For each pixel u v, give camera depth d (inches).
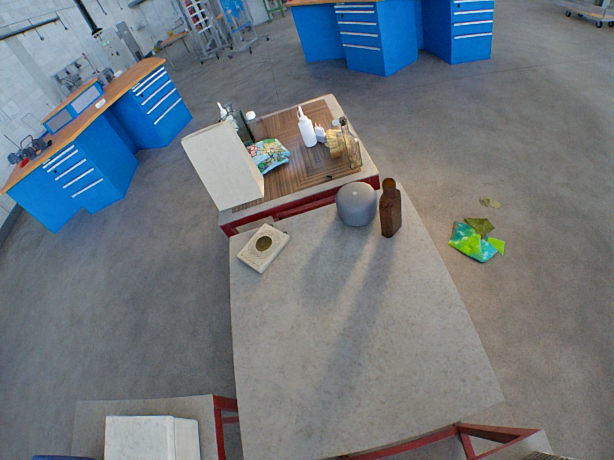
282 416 18.17
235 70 164.01
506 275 47.57
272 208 32.02
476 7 83.96
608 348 32.34
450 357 17.91
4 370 61.37
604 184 51.36
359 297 22.82
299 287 24.78
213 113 126.12
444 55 105.87
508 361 38.30
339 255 25.80
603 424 26.01
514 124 72.54
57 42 195.77
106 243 86.50
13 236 127.72
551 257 46.35
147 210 90.70
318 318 22.56
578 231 47.25
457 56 101.23
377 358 19.39
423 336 19.46
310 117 42.02
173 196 90.99
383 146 79.12
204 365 51.70
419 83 98.41
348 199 25.84
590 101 71.39
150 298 65.93
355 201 25.49
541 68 90.94
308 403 18.44
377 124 86.62
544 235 49.62
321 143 36.97
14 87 146.93
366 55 105.44
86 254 86.49
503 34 121.18
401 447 31.67
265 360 21.28
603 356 32.00
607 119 64.10
